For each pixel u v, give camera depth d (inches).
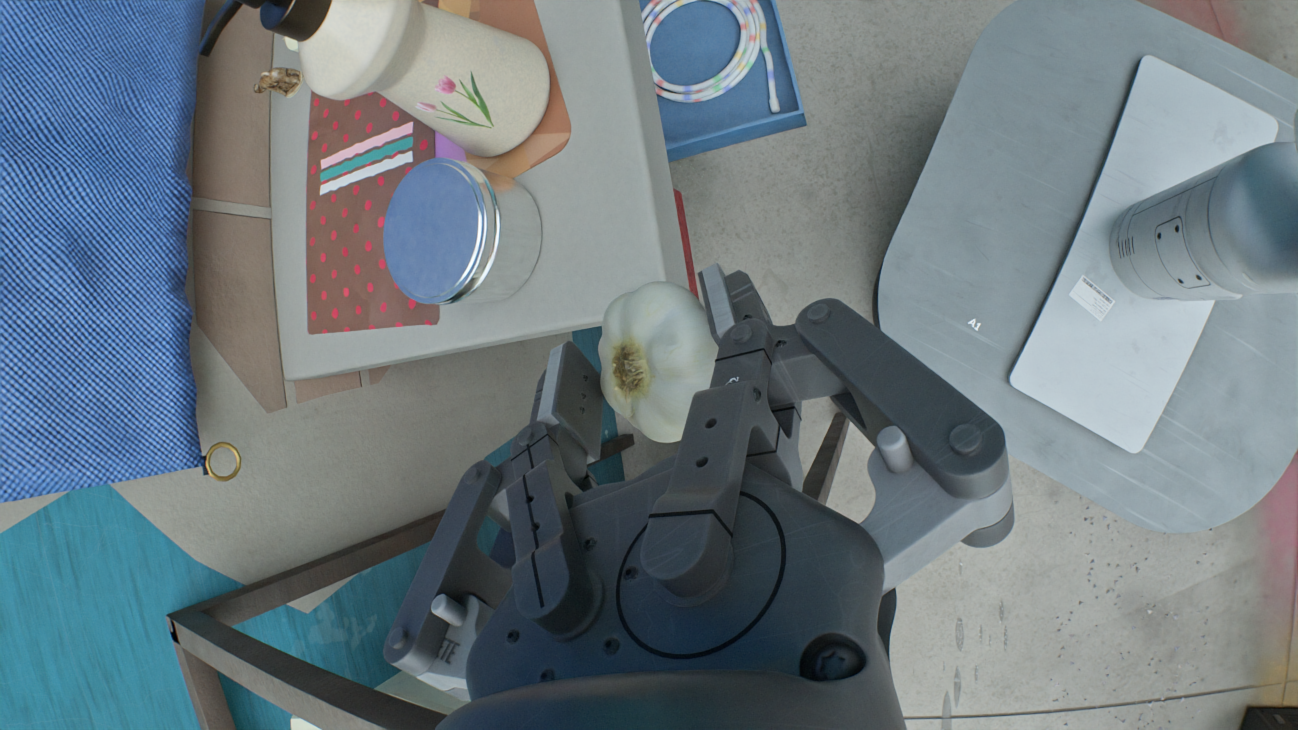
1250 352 13.73
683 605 3.26
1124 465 15.91
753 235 33.60
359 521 18.47
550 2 11.83
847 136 30.90
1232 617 21.02
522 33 12.13
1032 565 26.67
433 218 10.70
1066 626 25.59
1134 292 15.33
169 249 12.40
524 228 11.33
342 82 7.82
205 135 14.75
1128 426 15.58
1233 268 9.23
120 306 11.05
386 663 17.95
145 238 11.77
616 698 2.05
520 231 11.21
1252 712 19.32
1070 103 16.37
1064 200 16.72
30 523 9.02
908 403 3.44
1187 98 14.08
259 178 16.60
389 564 19.26
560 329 12.14
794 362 4.75
